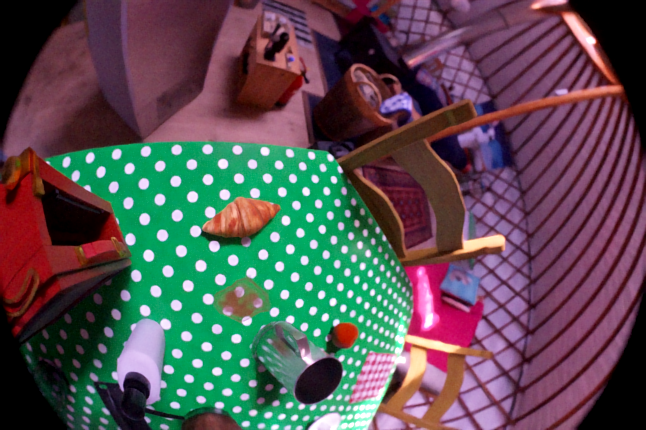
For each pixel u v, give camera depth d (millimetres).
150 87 469
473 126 1041
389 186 1955
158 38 297
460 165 2292
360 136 1680
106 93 439
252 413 261
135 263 203
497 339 1574
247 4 1024
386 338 534
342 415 395
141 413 64
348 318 444
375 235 535
